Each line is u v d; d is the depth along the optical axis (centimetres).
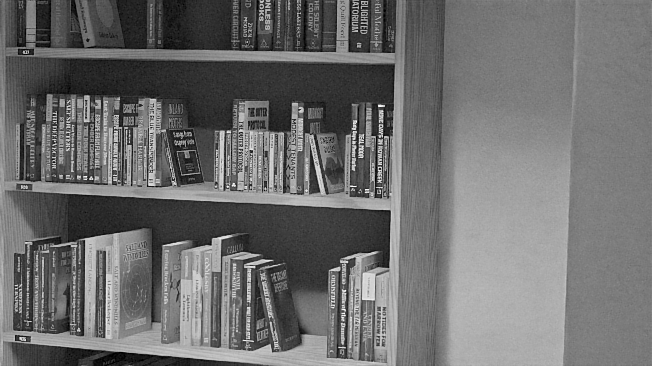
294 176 314.3
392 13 306.2
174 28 327.8
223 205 347.8
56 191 329.7
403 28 301.9
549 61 322.3
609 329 76.5
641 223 75.7
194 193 318.9
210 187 329.6
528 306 326.7
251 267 319.0
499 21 325.4
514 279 327.4
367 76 334.7
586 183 76.5
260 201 314.0
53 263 334.4
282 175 315.3
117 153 327.2
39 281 335.3
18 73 337.4
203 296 323.5
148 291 342.8
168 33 325.1
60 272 335.3
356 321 311.2
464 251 330.7
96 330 332.0
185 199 319.7
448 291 332.4
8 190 333.8
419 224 317.5
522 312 327.2
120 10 353.8
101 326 331.5
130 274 334.3
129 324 334.6
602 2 75.8
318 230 340.5
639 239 75.8
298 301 343.0
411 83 307.5
